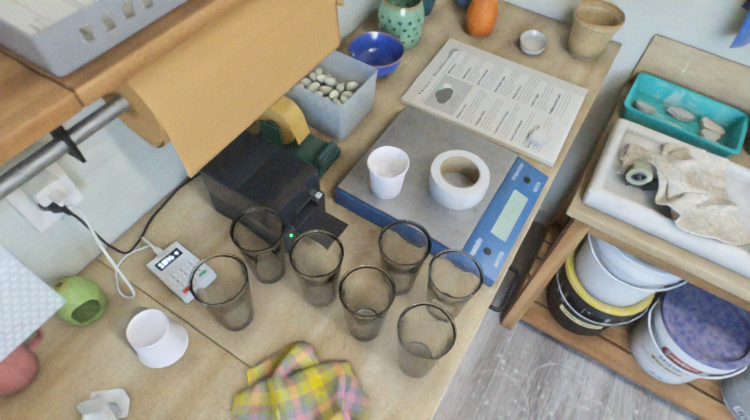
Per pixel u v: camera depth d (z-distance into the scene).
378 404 0.762
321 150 1.042
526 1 1.445
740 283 1.043
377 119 1.141
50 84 0.440
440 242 0.881
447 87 1.204
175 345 0.768
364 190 0.941
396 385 0.781
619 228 1.112
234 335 0.815
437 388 0.782
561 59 1.316
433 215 0.914
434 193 0.925
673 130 1.260
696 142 1.247
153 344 0.722
